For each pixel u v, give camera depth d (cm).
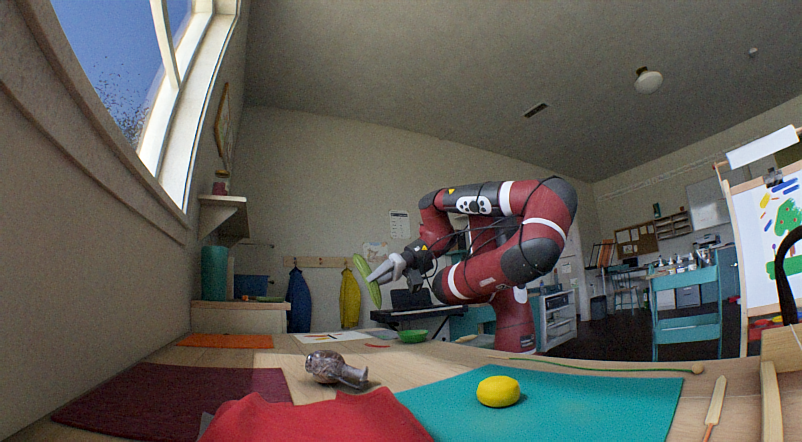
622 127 278.3
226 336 83.8
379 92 242.6
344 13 155.9
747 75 115.2
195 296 103.6
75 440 10.9
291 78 214.1
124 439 15.2
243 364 53.2
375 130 291.4
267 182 231.4
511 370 42.6
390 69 213.4
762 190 52.8
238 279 148.8
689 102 197.3
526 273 50.8
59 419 11.9
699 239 258.5
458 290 71.6
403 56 199.1
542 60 192.7
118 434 15.2
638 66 172.6
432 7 152.8
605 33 149.2
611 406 20.7
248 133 233.4
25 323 12.7
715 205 252.1
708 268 79.4
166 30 59.3
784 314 20.1
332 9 151.7
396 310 219.0
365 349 74.1
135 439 16.0
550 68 200.7
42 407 11.4
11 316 10.7
